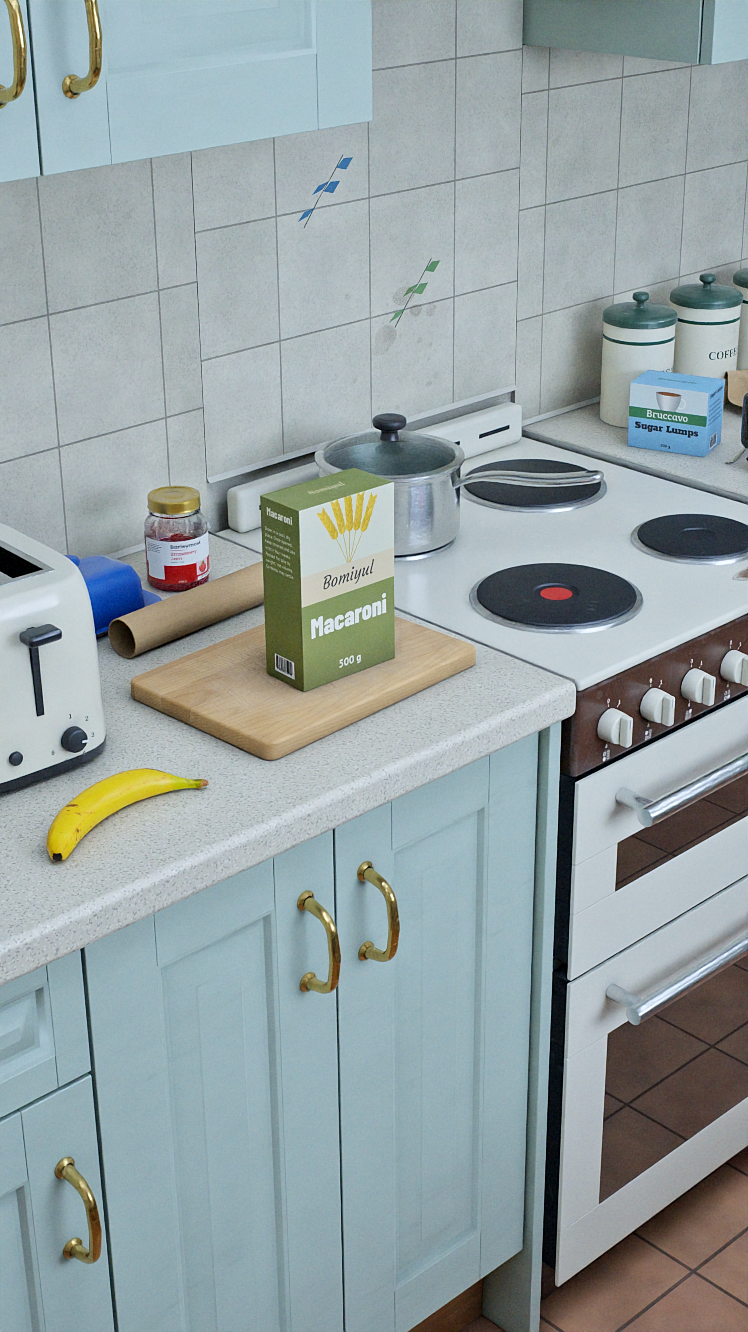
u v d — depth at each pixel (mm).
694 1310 2378
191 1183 1817
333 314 2379
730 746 2185
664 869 2167
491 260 2548
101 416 2179
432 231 2455
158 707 1880
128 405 2201
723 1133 2464
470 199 2485
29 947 1528
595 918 2099
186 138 1769
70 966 1614
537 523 2362
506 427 2614
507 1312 2332
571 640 2043
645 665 2024
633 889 2134
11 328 2059
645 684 2035
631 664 2002
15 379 2083
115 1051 1683
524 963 2083
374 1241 2047
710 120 2778
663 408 2560
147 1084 1725
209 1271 1872
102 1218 1737
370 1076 1952
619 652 2014
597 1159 2261
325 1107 1916
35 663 1698
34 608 1690
